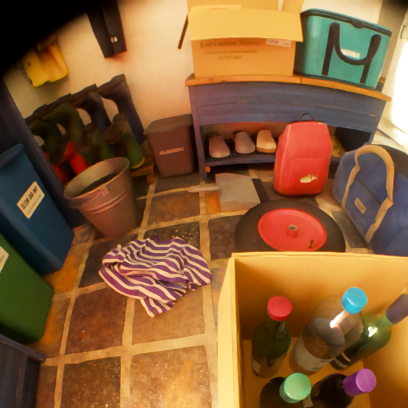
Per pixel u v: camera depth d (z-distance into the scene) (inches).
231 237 29.02
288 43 15.96
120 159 24.11
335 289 14.76
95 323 23.43
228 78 19.34
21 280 18.65
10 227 16.90
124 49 16.28
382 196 22.74
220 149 32.10
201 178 36.12
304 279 13.54
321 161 26.96
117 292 25.23
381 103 23.18
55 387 20.06
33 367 19.73
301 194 32.82
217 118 25.36
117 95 20.50
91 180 25.03
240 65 18.59
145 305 23.74
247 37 13.88
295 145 24.79
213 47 15.63
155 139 28.46
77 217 29.59
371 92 21.14
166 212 31.60
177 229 29.78
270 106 24.53
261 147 33.52
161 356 22.05
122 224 27.90
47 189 22.75
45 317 23.13
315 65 19.24
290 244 25.81
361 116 25.88
